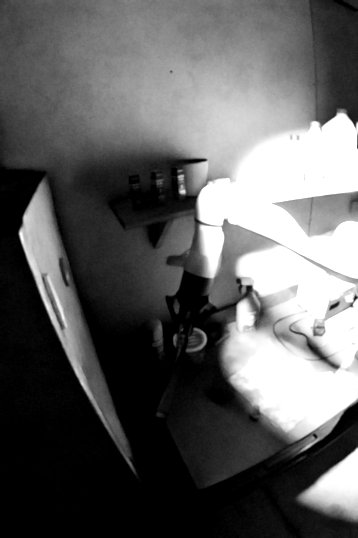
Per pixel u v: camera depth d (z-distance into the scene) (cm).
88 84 61.0
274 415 79.4
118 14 53.0
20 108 57.1
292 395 85.0
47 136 63.8
